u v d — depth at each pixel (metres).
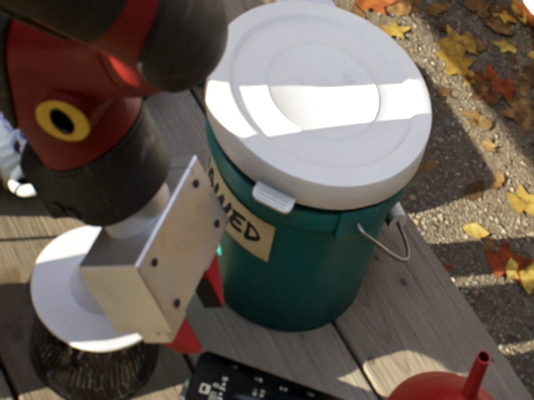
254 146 1.021
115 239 0.927
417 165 1.093
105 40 0.710
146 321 0.933
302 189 1.022
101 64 0.781
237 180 1.051
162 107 1.298
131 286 0.911
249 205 1.072
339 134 1.067
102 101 0.829
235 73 1.075
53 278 1.031
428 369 1.189
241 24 1.113
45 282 1.026
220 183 1.093
